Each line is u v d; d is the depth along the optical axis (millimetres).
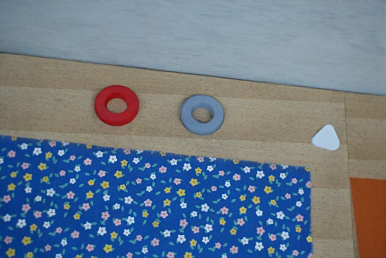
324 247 743
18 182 740
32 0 740
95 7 744
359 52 790
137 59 841
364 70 827
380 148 821
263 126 818
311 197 774
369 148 819
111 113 788
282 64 827
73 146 772
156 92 826
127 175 760
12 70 818
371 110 850
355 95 859
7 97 797
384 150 820
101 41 808
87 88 817
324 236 750
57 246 706
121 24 771
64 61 834
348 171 798
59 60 834
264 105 834
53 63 831
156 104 817
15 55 831
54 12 758
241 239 735
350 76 842
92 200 739
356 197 779
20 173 746
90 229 721
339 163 802
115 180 755
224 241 731
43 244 706
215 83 844
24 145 765
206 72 858
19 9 758
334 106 846
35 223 717
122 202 742
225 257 722
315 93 853
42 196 734
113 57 840
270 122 822
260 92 844
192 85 838
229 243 731
